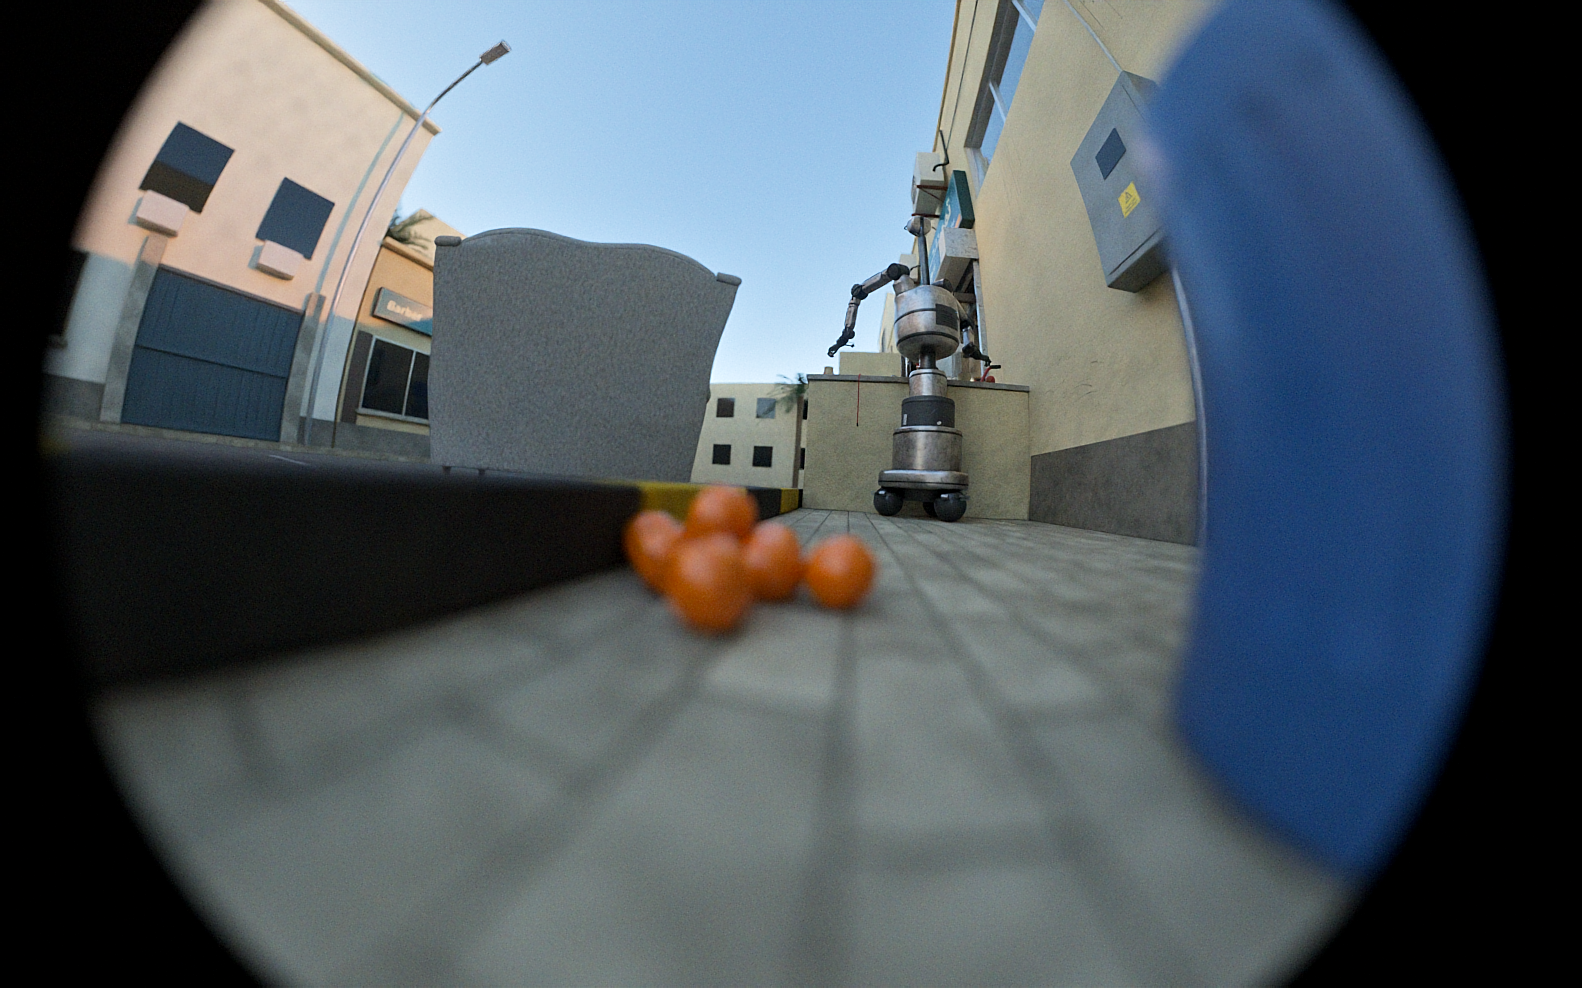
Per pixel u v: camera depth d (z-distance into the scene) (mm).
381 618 169
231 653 64
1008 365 2496
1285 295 60
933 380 1927
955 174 2984
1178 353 862
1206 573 118
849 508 2348
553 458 1407
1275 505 73
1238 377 94
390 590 179
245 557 84
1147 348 1027
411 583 197
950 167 3455
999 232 2412
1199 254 106
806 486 2411
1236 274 83
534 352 1299
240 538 82
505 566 293
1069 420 1664
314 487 130
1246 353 87
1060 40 931
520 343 1269
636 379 1480
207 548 62
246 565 84
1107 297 1247
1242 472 94
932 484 1769
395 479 189
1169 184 111
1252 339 82
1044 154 1501
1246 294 80
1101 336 1333
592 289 1326
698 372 1569
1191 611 131
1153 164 120
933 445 1821
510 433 1322
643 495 560
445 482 233
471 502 257
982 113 2375
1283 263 57
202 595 55
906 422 1976
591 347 1382
